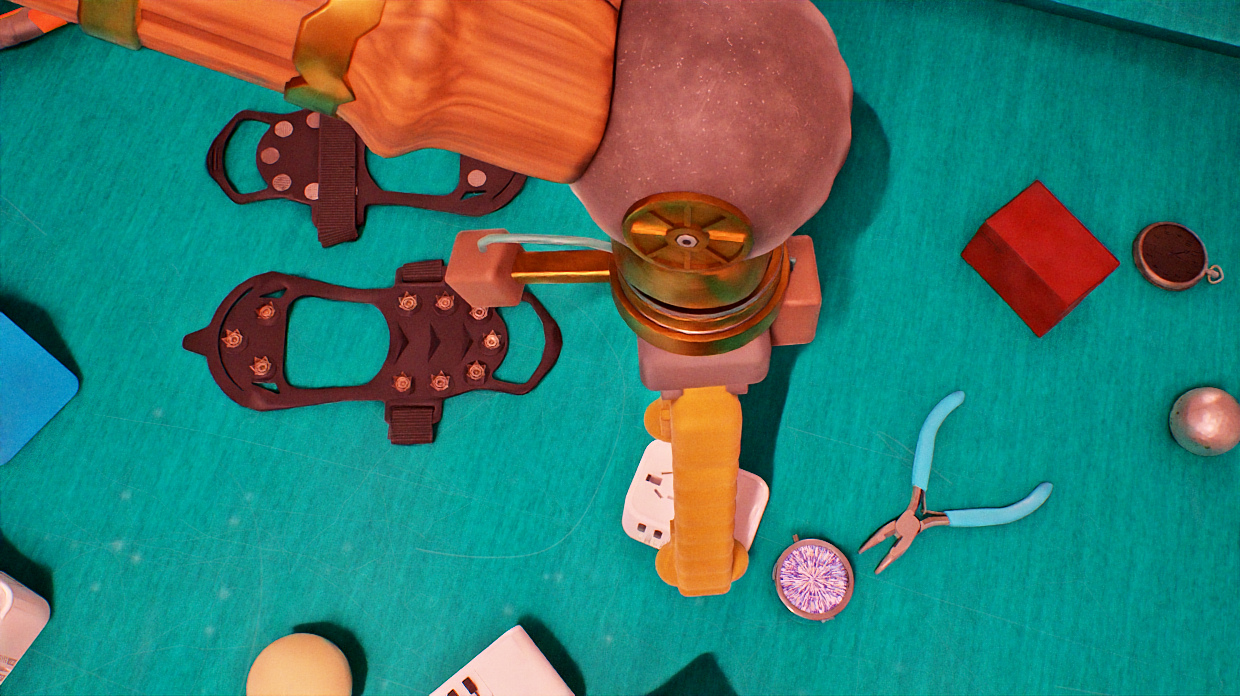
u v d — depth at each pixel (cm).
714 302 40.9
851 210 81.3
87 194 79.3
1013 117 84.6
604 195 35.7
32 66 82.6
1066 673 70.8
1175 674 71.1
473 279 45.9
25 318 76.0
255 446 73.7
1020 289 76.9
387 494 72.9
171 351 75.6
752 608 71.4
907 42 86.5
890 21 87.1
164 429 73.8
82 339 75.7
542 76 33.1
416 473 73.5
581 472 74.0
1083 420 76.6
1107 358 78.2
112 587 70.2
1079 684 70.6
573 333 77.2
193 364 75.4
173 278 77.4
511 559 71.8
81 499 72.0
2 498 71.8
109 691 68.2
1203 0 83.9
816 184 35.7
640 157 34.1
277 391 75.0
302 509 72.4
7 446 72.2
